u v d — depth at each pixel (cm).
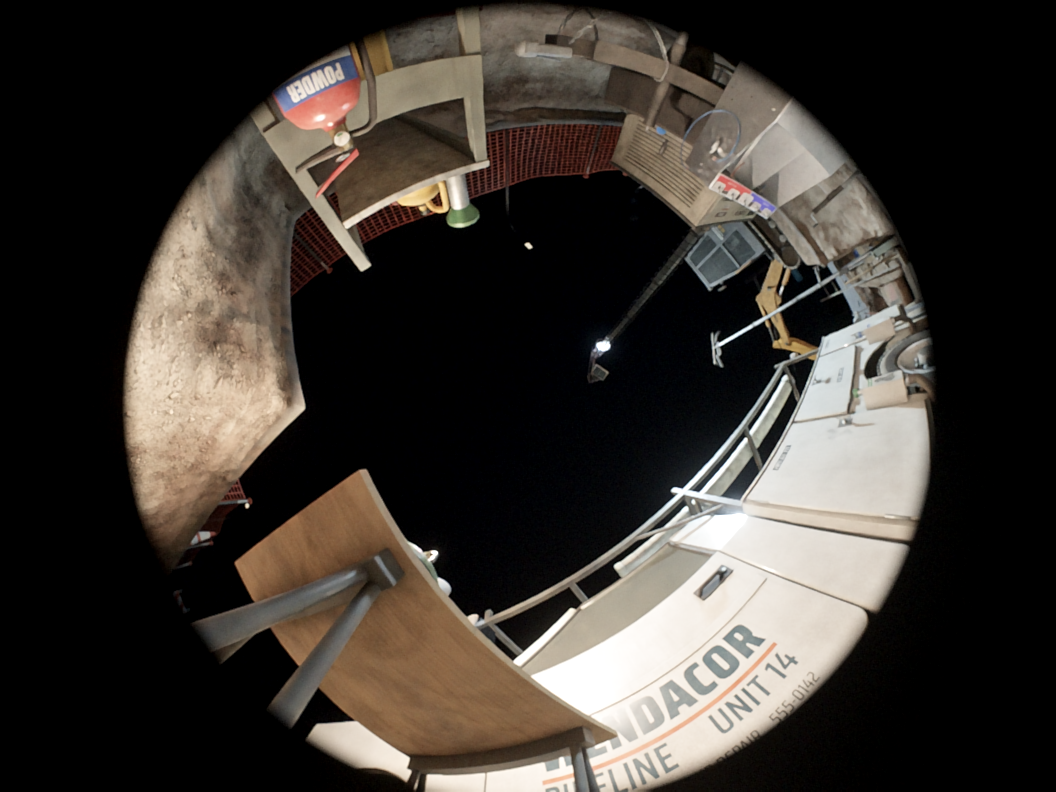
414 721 16.0
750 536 70.7
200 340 24.7
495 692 20.1
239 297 42.8
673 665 40.6
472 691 19.9
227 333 36.3
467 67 15.1
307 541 23.1
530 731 17.4
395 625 21.9
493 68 65.1
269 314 68.3
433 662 20.9
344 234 39.6
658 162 105.4
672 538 128.8
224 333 34.9
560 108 124.8
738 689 18.5
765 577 47.0
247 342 46.7
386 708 16.2
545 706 19.6
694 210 114.1
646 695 34.3
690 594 68.1
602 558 145.7
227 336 36.3
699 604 60.0
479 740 15.8
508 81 82.4
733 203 103.8
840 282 296.1
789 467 78.7
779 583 40.0
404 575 23.9
